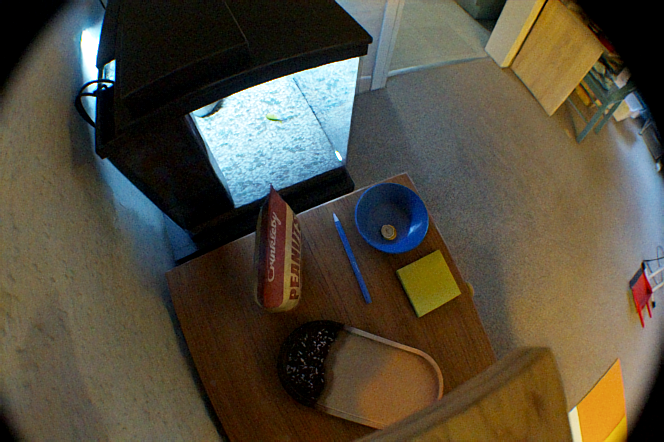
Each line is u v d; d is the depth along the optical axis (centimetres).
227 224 57.3
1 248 15.1
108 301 30.9
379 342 44.7
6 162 16.8
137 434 24.2
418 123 148.5
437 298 46.5
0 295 13.8
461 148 145.4
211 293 47.4
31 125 21.3
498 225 135.6
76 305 24.2
